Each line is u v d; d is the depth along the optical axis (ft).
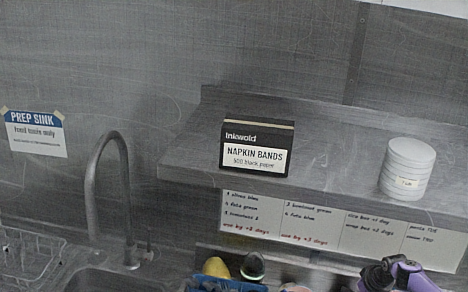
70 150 4.518
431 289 2.739
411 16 3.003
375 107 3.458
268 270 4.603
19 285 4.371
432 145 3.311
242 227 4.426
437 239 3.896
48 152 4.596
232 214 4.373
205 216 4.519
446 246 3.907
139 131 4.182
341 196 2.755
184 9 3.444
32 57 4.038
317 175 2.907
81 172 4.636
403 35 3.094
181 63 3.706
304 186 2.800
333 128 3.470
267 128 2.789
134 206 4.695
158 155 4.273
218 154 3.097
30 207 5.121
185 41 3.591
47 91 4.202
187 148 3.157
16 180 4.949
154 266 4.911
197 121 3.505
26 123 4.466
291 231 4.294
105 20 3.663
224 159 2.901
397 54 3.183
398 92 3.338
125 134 4.241
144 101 3.996
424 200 2.709
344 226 4.102
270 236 4.394
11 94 4.329
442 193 2.779
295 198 2.854
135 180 4.507
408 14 3.002
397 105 3.396
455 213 2.607
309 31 3.281
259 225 4.358
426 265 4.078
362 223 4.031
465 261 3.971
